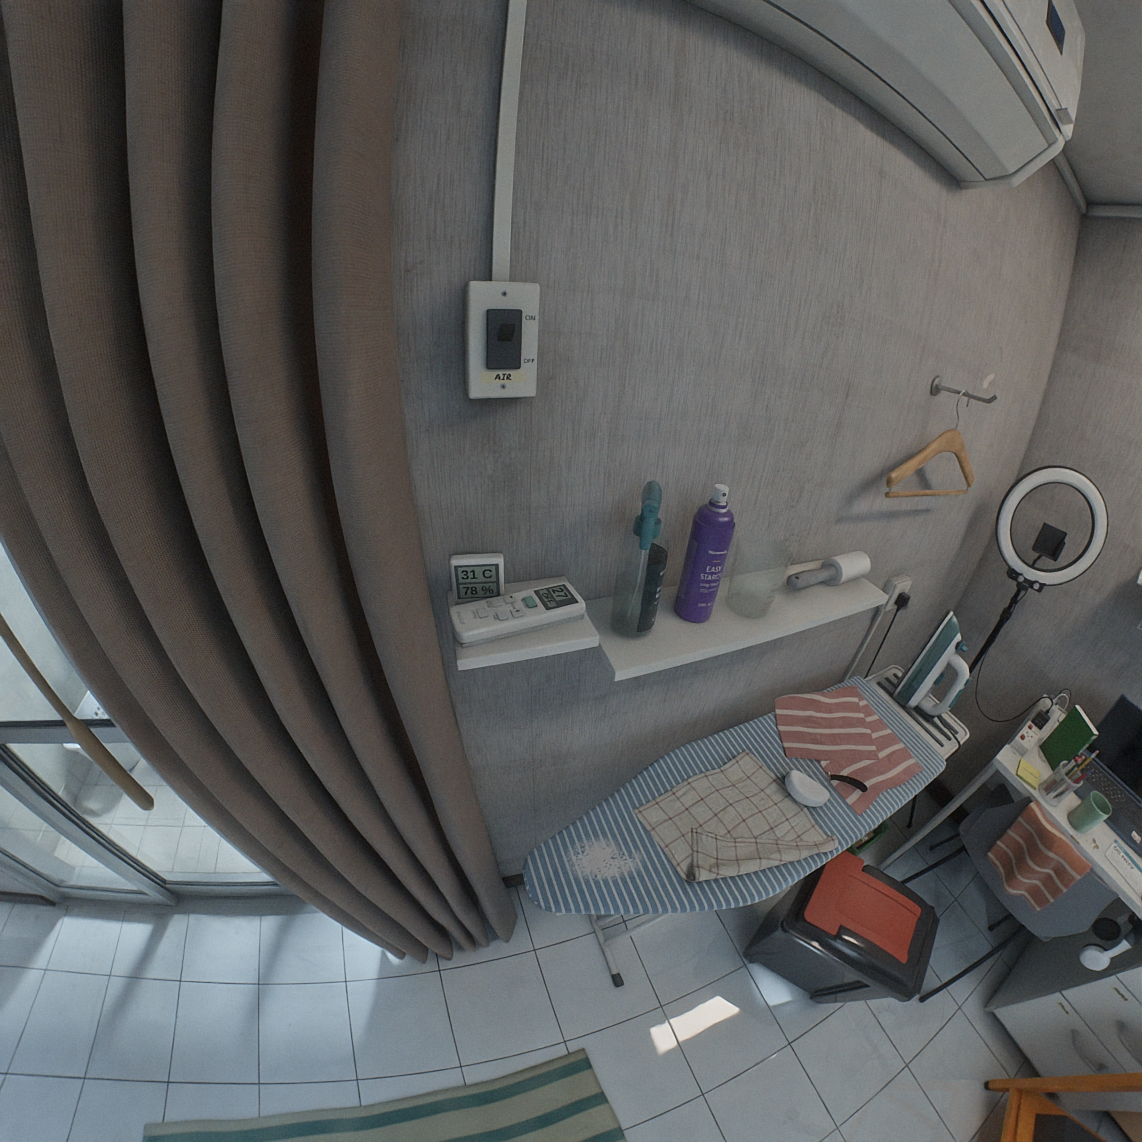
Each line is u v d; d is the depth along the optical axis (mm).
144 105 81
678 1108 560
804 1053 644
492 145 296
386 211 208
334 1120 443
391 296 252
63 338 119
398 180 290
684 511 602
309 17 141
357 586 302
